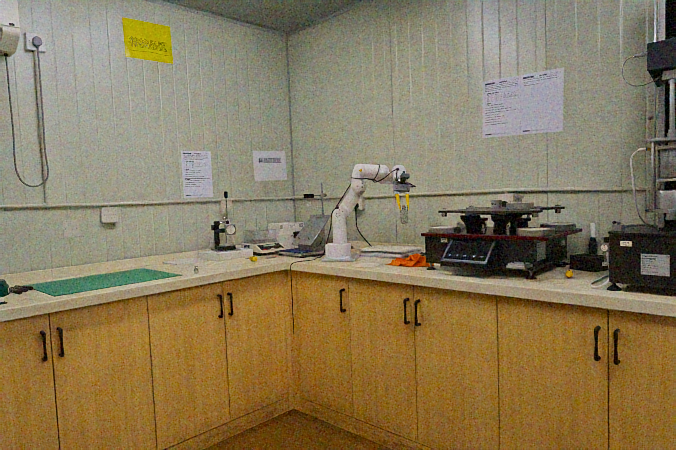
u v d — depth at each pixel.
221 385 2.618
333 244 2.851
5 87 2.455
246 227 3.514
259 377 2.798
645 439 1.684
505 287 1.964
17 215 2.502
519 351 1.971
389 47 3.098
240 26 3.448
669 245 1.642
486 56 2.662
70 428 2.086
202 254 3.132
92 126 2.754
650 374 1.659
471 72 2.729
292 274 2.902
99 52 2.773
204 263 2.948
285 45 3.742
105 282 2.389
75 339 2.094
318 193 3.640
